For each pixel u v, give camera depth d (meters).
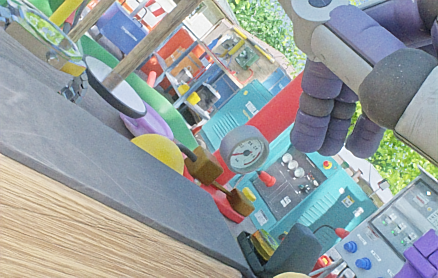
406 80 0.107
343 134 0.188
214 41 4.422
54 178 0.120
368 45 0.116
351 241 2.373
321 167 2.718
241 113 3.480
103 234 0.138
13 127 0.117
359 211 2.993
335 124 0.185
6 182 0.113
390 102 0.109
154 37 0.645
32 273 0.136
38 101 0.143
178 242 0.159
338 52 0.121
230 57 4.815
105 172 0.143
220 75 4.750
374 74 0.112
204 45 4.342
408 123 0.107
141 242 0.148
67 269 0.141
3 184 0.113
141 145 0.296
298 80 0.445
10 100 0.128
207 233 0.179
